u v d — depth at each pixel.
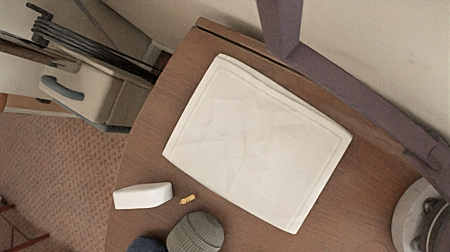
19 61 0.374
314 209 0.391
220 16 0.384
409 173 0.401
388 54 0.276
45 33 0.278
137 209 0.359
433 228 0.314
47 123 0.941
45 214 0.989
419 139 0.245
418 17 0.186
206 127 0.351
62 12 0.433
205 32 0.342
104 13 0.583
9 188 0.934
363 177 0.393
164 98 0.346
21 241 0.976
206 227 0.329
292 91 0.367
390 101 0.429
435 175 0.271
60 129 0.958
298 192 0.377
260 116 0.358
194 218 0.331
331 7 0.235
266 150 0.365
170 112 0.349
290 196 0.376
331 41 0.314
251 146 0.361
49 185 0.978
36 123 0.929
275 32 0.169
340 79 0.230
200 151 0.354
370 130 0.386
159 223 0.366
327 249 0.400
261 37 0.412
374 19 0.222
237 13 0.346
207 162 0.357
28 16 0.339
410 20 0.196
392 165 0.397
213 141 0.355
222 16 0.381
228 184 0.364
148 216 0.362
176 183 0.362
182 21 0.496
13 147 0.916
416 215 0.360
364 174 0.393
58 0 0.399
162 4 0.422
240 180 0.365
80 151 0.988
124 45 0.760
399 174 0.400
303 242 0.395
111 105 0.425
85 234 1.034
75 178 0.998
